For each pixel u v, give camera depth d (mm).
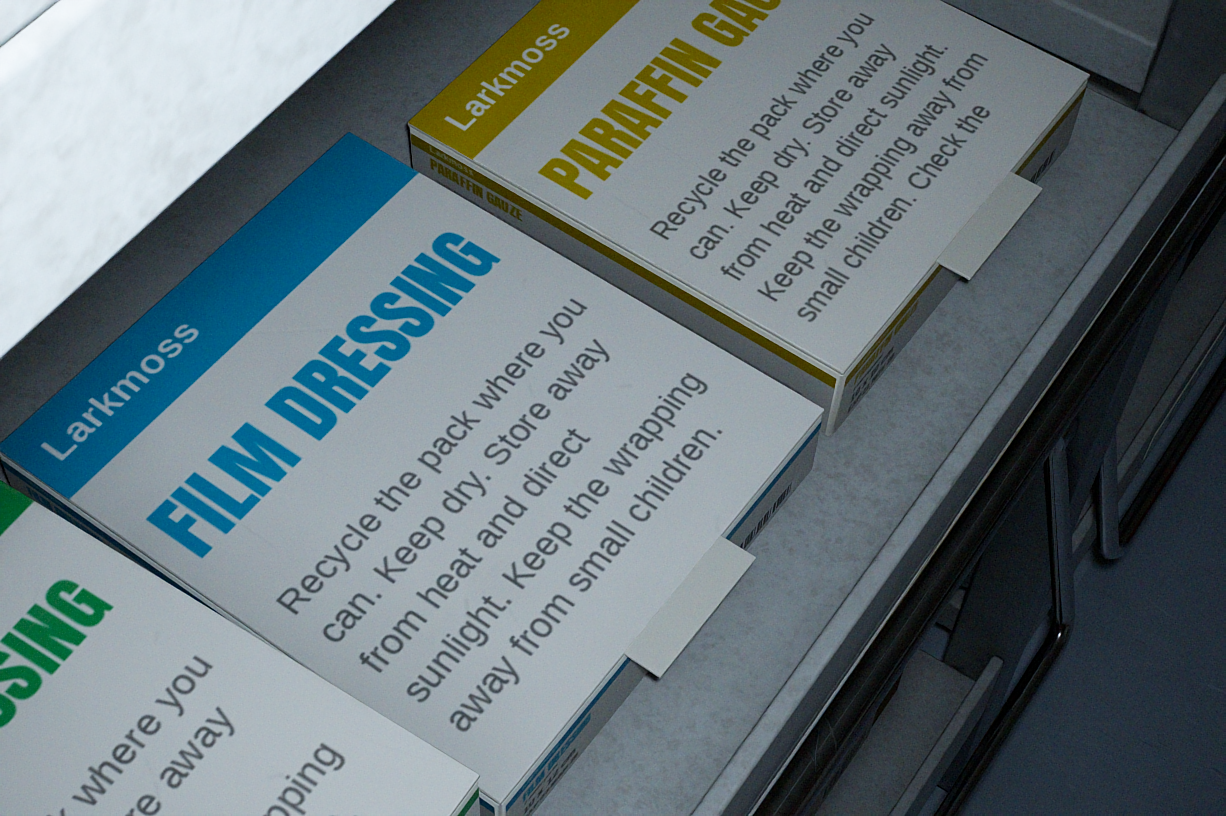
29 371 574
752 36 617
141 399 534
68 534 468
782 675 523
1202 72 622
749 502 521
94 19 125
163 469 521
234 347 545
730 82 605
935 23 622
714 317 561
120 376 538
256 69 143
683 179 581
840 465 563
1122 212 582
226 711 442
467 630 496
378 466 523
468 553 509
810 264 564
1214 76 621
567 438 530
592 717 498
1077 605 1116
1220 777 1057
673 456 528
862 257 566
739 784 473
